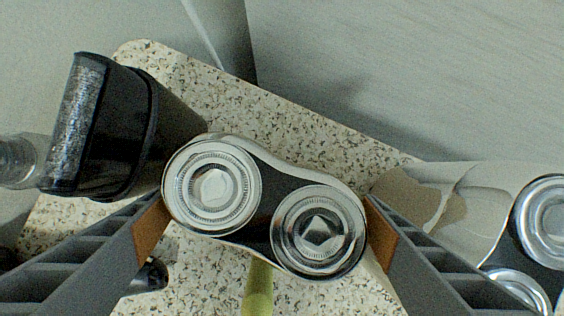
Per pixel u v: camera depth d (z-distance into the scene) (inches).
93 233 2.69
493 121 11.57
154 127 4.32
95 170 3.54
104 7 7.57
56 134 3.12
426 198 4.79
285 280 7.79
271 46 13.73
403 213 5.23
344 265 3.15
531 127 10.79
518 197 3.37
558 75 7.69
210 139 3.27
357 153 8.13
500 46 7.56
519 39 7.08
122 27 8.52
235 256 7.77
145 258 3.12
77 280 2.03
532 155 13.08
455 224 3.89
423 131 16.03
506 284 3.25
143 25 9.41
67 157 3.21
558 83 7.98
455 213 3.99
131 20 8.76
